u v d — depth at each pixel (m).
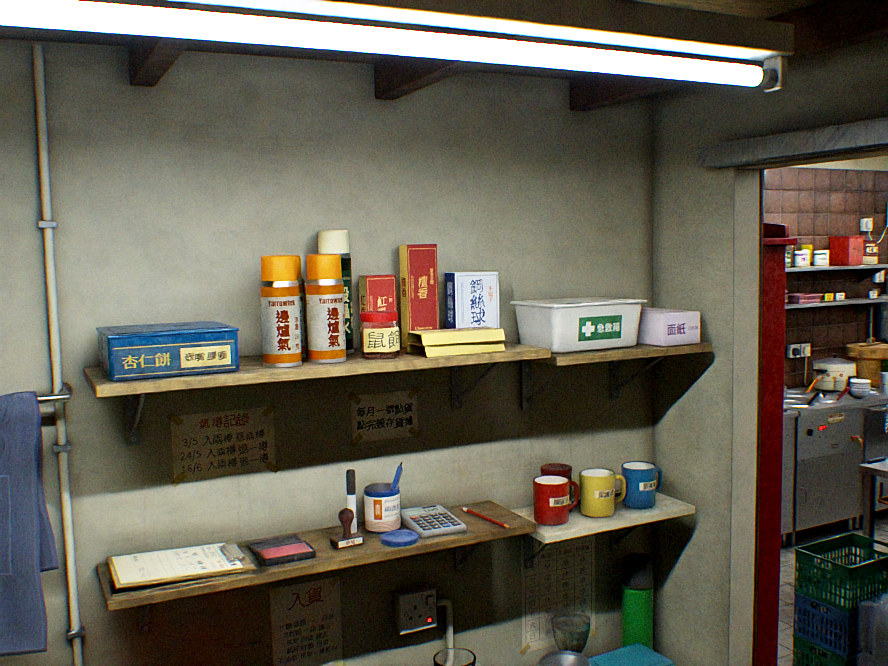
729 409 1.957
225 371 1.481
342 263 1.693
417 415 1.904
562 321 1.798
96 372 1.525
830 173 6.014
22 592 1.486
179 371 1.446
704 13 1.162
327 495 1.825
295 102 1.732
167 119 1.626
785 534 5.273
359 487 1.856
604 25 1.092
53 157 1.544
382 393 1.861
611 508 1.950
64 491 1.576
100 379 1.437
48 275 1.538
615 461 2.155
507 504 2.025
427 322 1.812
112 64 1.575
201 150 1.658
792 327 5.958
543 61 1.078
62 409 1.566
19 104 1.513
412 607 1.893
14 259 1.529
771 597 2.468
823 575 3.732
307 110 1.744
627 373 2.151
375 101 1.806
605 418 2.131
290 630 1.809
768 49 1.218
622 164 2.097
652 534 2.230
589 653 2.166
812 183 5.942
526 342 1.905
